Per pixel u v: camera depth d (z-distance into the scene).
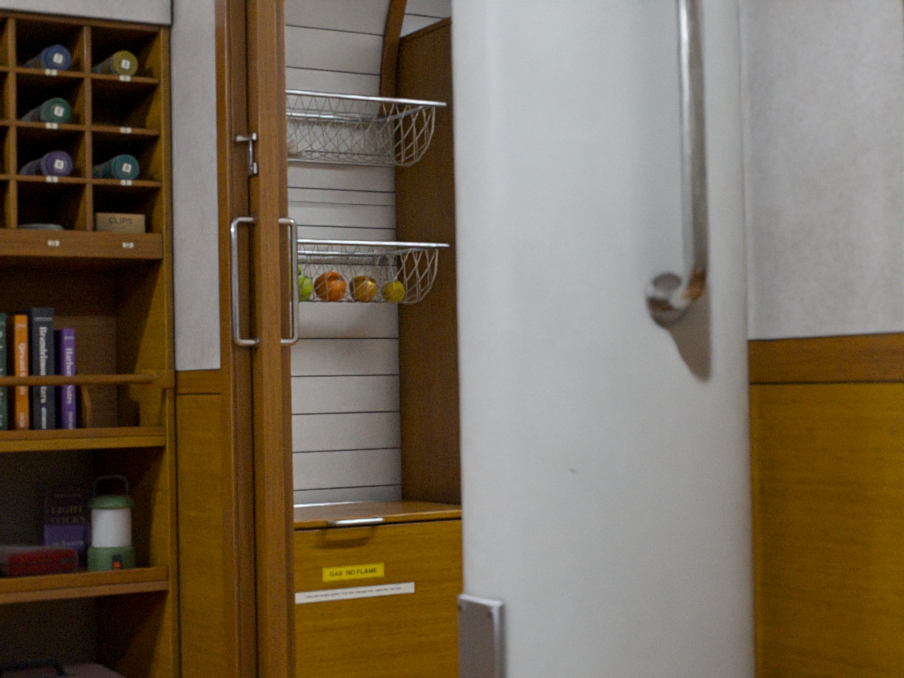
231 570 2.813
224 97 2.831
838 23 1.518
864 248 1.491
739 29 1.643
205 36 2.937
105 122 3.267
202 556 2.960
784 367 1.587
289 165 3.895
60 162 2.996
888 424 1.465
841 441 1.518
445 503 3.827
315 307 3.918
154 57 3.115
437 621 3.559
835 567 1.526
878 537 1.477
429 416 3.893
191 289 3.002
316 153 3.934
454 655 3.579
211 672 2.925
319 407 3.914
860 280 1.496
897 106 1.453
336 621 3.431
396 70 4.032
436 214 3.858
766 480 1.611
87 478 3.457
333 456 3.929
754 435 1.627
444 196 3.824
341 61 3.956
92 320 3.301
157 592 3.114
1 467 3.362
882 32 1.469
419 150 3.930
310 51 3.908
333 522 3.402
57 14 2.973
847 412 1.511
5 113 2.962
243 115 2.837
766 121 1.608
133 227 3.089
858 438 1.499
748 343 1.634
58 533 3.315
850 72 1.505
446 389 3.820
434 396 3.871
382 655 3.486
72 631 3.427
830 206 1.530
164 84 3.083
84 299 3.294
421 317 3.925
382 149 4.030
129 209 3.247
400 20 3.984
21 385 2.901
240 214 2.827
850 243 1.507
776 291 1.597
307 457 3.893
